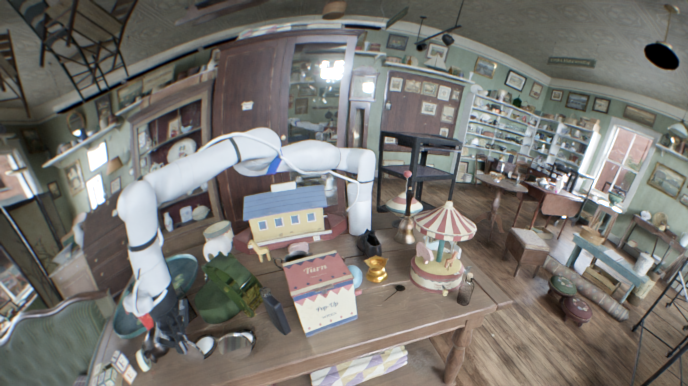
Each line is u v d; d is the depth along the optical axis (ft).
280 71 2.919
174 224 4.345
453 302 2.337
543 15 4.695
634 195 12.518
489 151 16.623
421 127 12.919
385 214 3.570
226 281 1.483
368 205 2.729
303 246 2.353
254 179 4.487
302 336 1.669
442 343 5.203
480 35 8.300
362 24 4.856
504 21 6.078
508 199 15.596
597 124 12.263
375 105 10.605
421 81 10.612
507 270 8.086
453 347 3.199
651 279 7.695
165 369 1.044
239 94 2.696
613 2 2.200
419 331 2.054
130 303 0.534
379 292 2.218
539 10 4.374
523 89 13.620
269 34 1.870
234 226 4.888
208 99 2.347
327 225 2.762
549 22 5.151
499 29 7.085
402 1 4.663
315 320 1.636
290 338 1.626
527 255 7.249
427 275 2.277
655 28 2.429
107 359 0.666
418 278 2.335
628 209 13.180
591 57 7.197
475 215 11.510
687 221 10.239
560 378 5.165
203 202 4.764
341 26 2.804
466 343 3.023
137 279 0.553
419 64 9.743
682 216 10.404
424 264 2.350
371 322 1.934
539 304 7.052
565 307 6.494
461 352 3.200
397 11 5.668
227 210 4.486
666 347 7.100
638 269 7.165
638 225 12.958
